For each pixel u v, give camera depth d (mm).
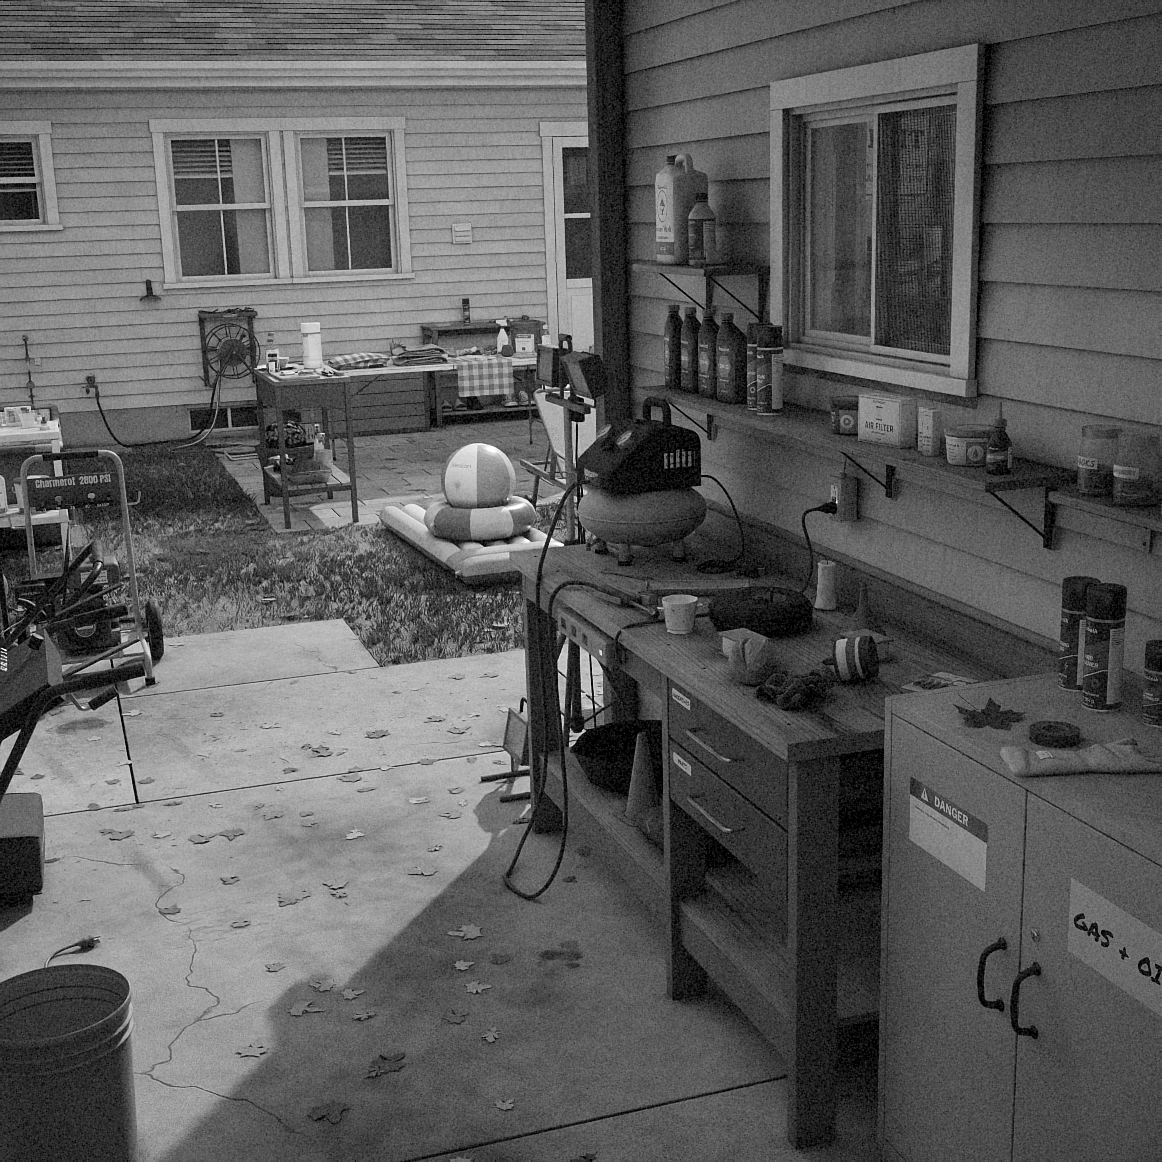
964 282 3176
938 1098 2770
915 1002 2813
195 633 7019
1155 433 2649
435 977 3798
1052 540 3031
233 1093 3324
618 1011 3614
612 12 4840
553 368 4842
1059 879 2350
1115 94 2726
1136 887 2176
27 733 3195
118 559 8593
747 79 4070
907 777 2755
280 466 9197
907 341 3560
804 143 3864
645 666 3593
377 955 3919
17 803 4439
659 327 4830
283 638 6877
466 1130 3165
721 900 3589
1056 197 2902
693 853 3589
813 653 3394
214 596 7605
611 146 4930
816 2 3687
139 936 4065
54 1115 2898
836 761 2902
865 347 3671
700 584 3991
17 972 3890
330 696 6032
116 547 8880
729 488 4460
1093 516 2894
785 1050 3112
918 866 2751
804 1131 3064
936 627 3416
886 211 3510
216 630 7059
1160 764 2393
